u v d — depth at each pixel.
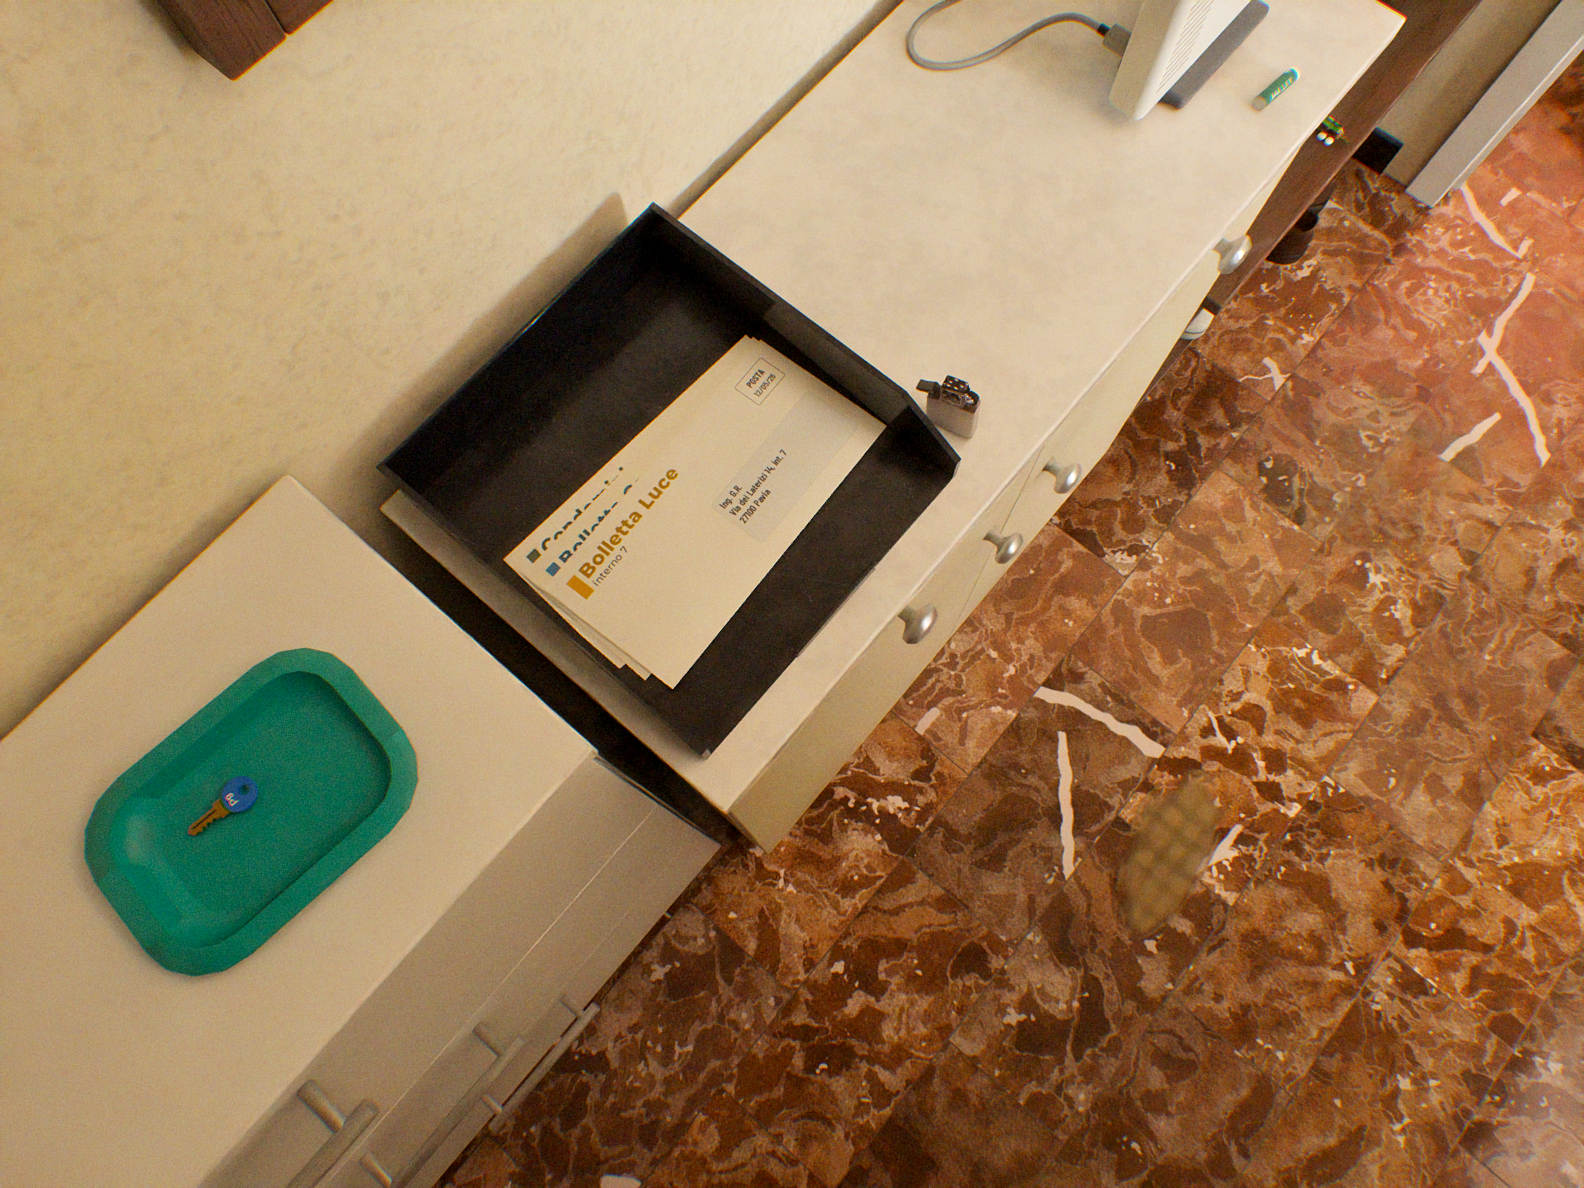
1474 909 1.498
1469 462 1.692
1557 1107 1.426
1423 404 1.721
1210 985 1.471
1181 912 1.499
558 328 0.712
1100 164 0.787
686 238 0.705
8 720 0.586
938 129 0.796
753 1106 1.431
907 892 1.508
